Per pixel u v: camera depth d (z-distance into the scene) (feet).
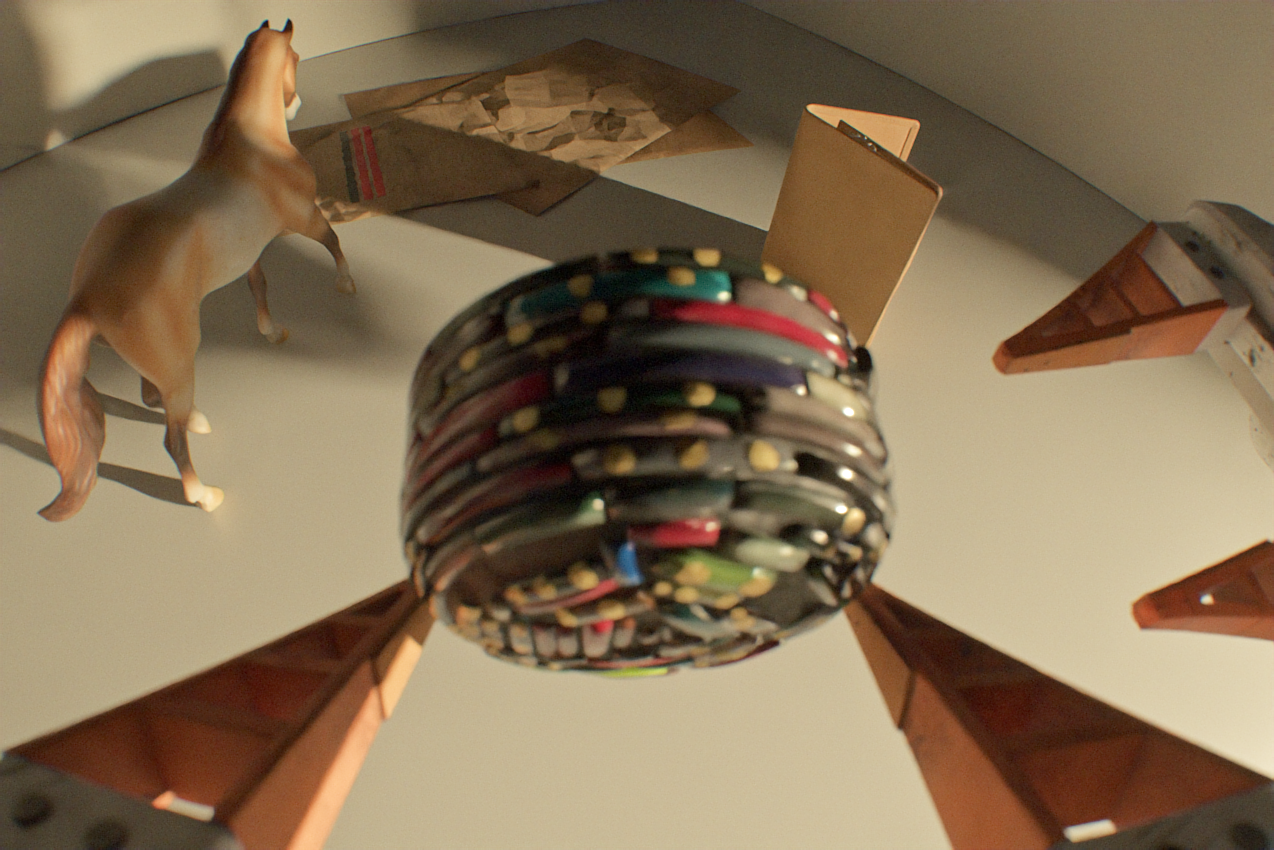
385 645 0.293
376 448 0.973
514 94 1.807
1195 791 0.183
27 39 1.246
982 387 1.234
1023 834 0.172
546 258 1.318
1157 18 1.593
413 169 1.478
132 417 0.942
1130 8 1.644
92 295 0.597
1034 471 1.106
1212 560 1.015
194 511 0.856
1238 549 1.039
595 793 0.701
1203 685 0.844
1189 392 1.342
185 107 1.665
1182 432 1.241
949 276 1.475
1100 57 1.808
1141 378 1.343
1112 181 1.988
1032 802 0.177
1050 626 0.901
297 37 1.849
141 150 1.490
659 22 2.441
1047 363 0.421
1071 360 0.424
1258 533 1.073
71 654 0.684
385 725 0.717
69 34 1.329
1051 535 1.015
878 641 0.320
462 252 1.302
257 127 0.795
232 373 1.030
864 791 0.728
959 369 1.259
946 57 2.250
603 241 1.377
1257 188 1.587
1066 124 2.023
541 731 0.741
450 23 2.200
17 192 1.333
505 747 0.723
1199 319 0.423
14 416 0.901
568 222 1.410
